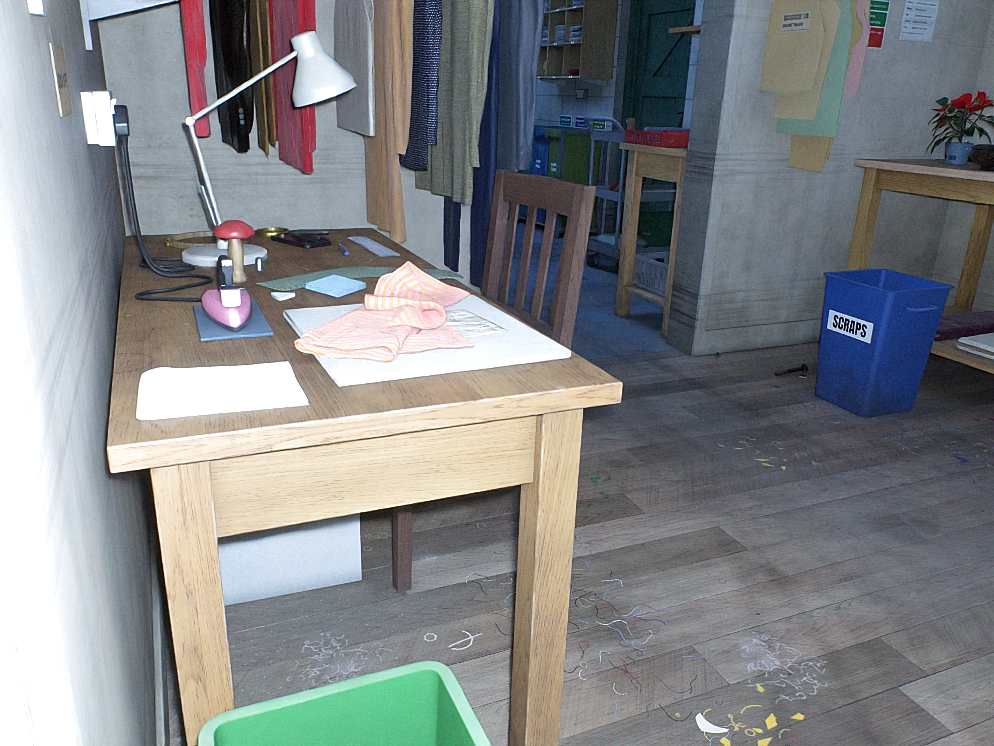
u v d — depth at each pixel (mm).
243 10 1905
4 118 546
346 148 2698
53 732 416
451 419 923
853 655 1675
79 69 1322
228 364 1019
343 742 964
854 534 2152
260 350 1077
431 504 1818
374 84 2342
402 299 1178
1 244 484
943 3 3539
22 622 390
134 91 2391
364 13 2083
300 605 1773
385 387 959
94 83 1726
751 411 2994
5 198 515
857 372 2950
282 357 1053
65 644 542
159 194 2512
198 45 1981
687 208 3527
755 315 3699
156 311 1244
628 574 1933
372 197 2567
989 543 2132
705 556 2022
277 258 1664
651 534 2116
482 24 2142
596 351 3636
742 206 3459
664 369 3425
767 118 3359
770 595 1871
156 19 2353
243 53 1968
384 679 964
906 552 2074
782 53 3066
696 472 2480
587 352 3617
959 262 3956
